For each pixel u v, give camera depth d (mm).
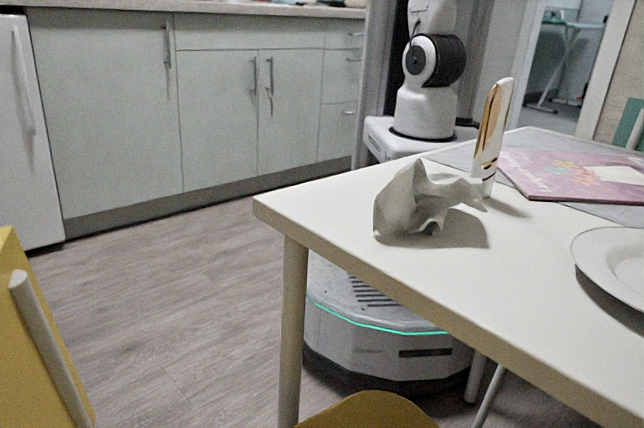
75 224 1908
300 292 601
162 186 2040
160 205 2138
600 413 311
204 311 1551
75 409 366
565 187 644
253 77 2160
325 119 2561
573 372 324
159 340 1410
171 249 1900
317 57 2374
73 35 1614
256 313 1560
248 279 1741
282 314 623
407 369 1185
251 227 2126
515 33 3484
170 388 1245
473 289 410
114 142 1835
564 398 328
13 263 319
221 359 1356
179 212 2216
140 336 1420
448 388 1314
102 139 1800
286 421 691
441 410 1240
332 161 2812
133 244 1916
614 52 1913
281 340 641
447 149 802
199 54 1945
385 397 668
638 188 661
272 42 2164
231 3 1932
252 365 1342
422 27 1077
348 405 650
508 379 1362
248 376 1303
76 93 1684
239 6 1959
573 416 1253
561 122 4657
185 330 1459
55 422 322
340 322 1187
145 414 1165
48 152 1671
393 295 427
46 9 1537
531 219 558
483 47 1226
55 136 1686
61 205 1783
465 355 1229
